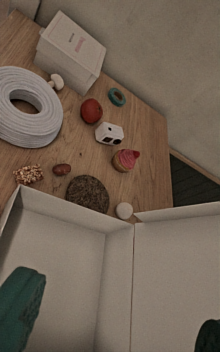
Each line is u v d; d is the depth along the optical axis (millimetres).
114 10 581
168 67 703
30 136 395
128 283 339
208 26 591
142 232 372
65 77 561
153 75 732
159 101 822
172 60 681
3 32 521
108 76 734
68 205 336
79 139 529
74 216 378
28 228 365
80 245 410
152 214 342
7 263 325
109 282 380
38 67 545
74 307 357
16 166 401
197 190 1362
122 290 344
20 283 62
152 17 586
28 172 396
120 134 557
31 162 424
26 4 578
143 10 574
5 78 399
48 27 505
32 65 535
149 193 609
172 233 341
